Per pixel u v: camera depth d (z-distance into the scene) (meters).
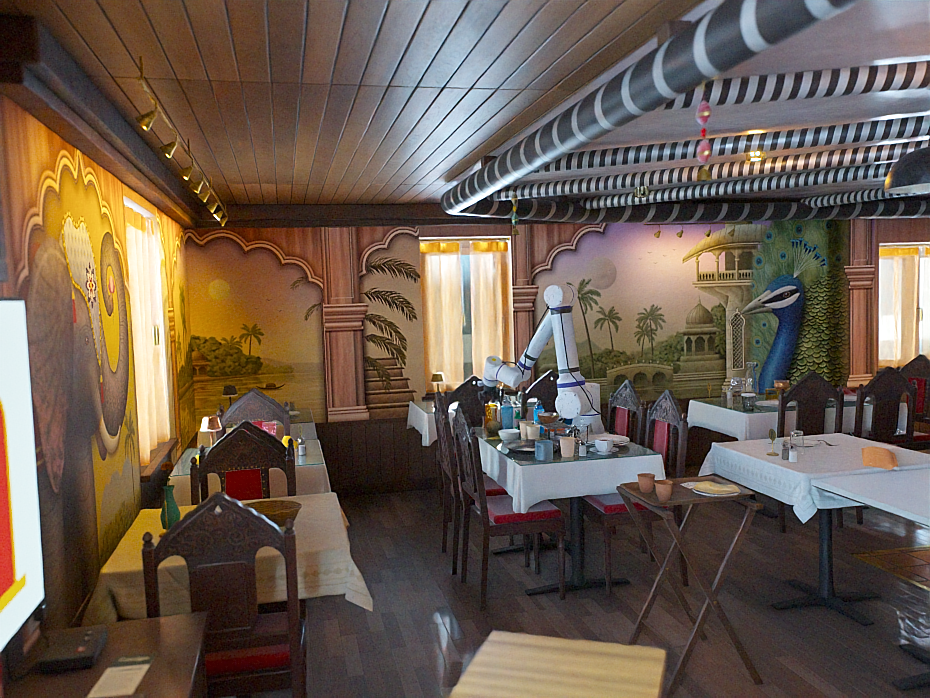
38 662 2.016
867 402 5.606
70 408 2.625
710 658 3.451
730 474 4.093
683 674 3.317
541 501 4.286
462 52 2.420
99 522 2.946
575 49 2.432
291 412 5.898
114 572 2.528
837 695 3.126
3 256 1.933
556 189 5.211
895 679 3.242
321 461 4.186
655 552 3.546
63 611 2.453
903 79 2.686
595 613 3.956
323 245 6.272
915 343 7.705
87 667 2.009
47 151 2.523
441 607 4.094
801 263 7.235
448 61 2.508
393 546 5.112
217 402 6.163
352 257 6.328
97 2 1.953
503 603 4.118
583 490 3.979
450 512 5.608
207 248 6.080
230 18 2.076
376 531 5.451
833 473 3.529
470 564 4.723
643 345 6.938
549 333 4.671
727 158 4.633
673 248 6.946
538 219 5.947
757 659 3.433
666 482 3.262
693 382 7.066
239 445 3.529
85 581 2.719
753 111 3.405
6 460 1.840
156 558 2.369
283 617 2.849
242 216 6.001
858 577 4.346
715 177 4.741
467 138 3.752
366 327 6.386
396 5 2.016
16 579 1.873
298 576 2.666
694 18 2.200
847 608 3.864
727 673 3.317
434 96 2.935
